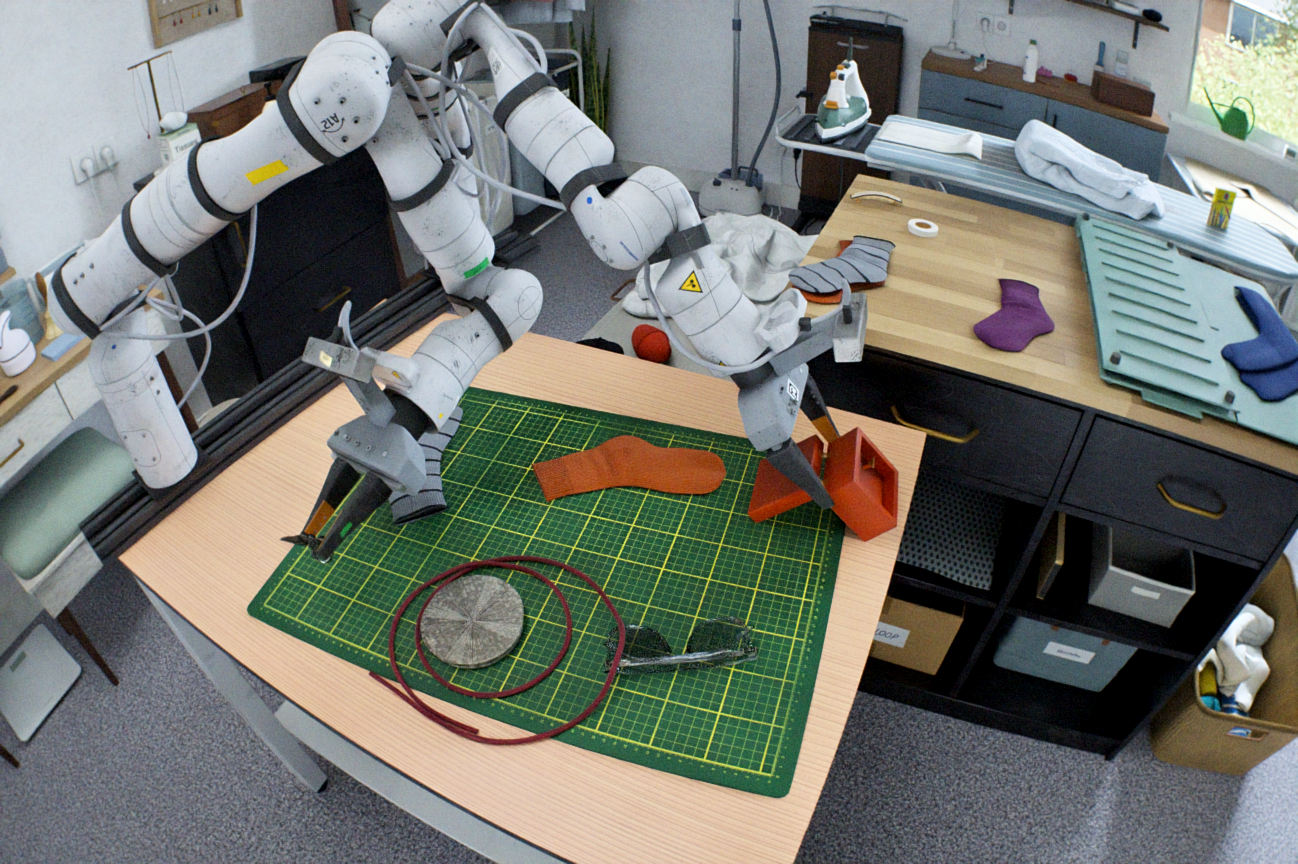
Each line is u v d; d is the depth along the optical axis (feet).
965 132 5.198
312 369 3.453
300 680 2.112
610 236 2.115
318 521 2.254
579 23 10.777
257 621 2.291
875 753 4.318
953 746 4.282
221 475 2.900
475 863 3.791
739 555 2.523
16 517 3.919
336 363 2.077
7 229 4.113
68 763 3.881
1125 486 2.888
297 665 2.158
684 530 2.625
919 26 8.544
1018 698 4.213
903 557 3.988
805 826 1.737
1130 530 3.006
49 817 3.456
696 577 2.454
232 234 5.181
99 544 2.409
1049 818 3.720
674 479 2.795
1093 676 4.064
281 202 5.566
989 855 3.603
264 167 1.849
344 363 2.057
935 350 2.967
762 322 2.293
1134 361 2.675
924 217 4.029
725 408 3.180
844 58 8.936
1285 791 3.274
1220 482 2.596
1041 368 2.813
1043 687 4.248
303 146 1.815
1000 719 4.250
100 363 2.266
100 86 4.535
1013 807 3.841
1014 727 4.235
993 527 4.117
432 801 3.414
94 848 3.376
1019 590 3.730
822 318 2.198
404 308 3.882
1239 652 3.922
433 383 2.393
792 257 4.550
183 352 6.362
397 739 1.968
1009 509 4.232
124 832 3.552
